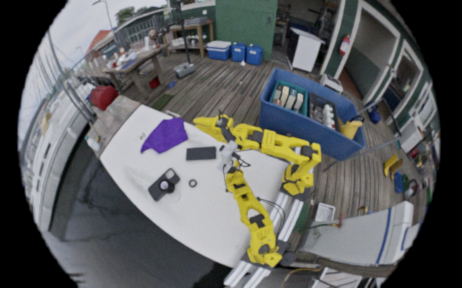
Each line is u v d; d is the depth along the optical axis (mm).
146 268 1118
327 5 1152
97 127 734
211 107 1624
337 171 1100
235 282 262
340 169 1109
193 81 1987
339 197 938
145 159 586
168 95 1766
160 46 1296
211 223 436
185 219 441
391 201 637
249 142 292
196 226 427
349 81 2398
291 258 537
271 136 296
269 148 283
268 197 489
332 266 392
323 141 806
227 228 425
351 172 1071
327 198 957
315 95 1001
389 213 154
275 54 2752
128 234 1458
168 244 1493
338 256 315
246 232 414
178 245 1504
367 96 1657
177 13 2062
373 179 949
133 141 648
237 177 414
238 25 1989
